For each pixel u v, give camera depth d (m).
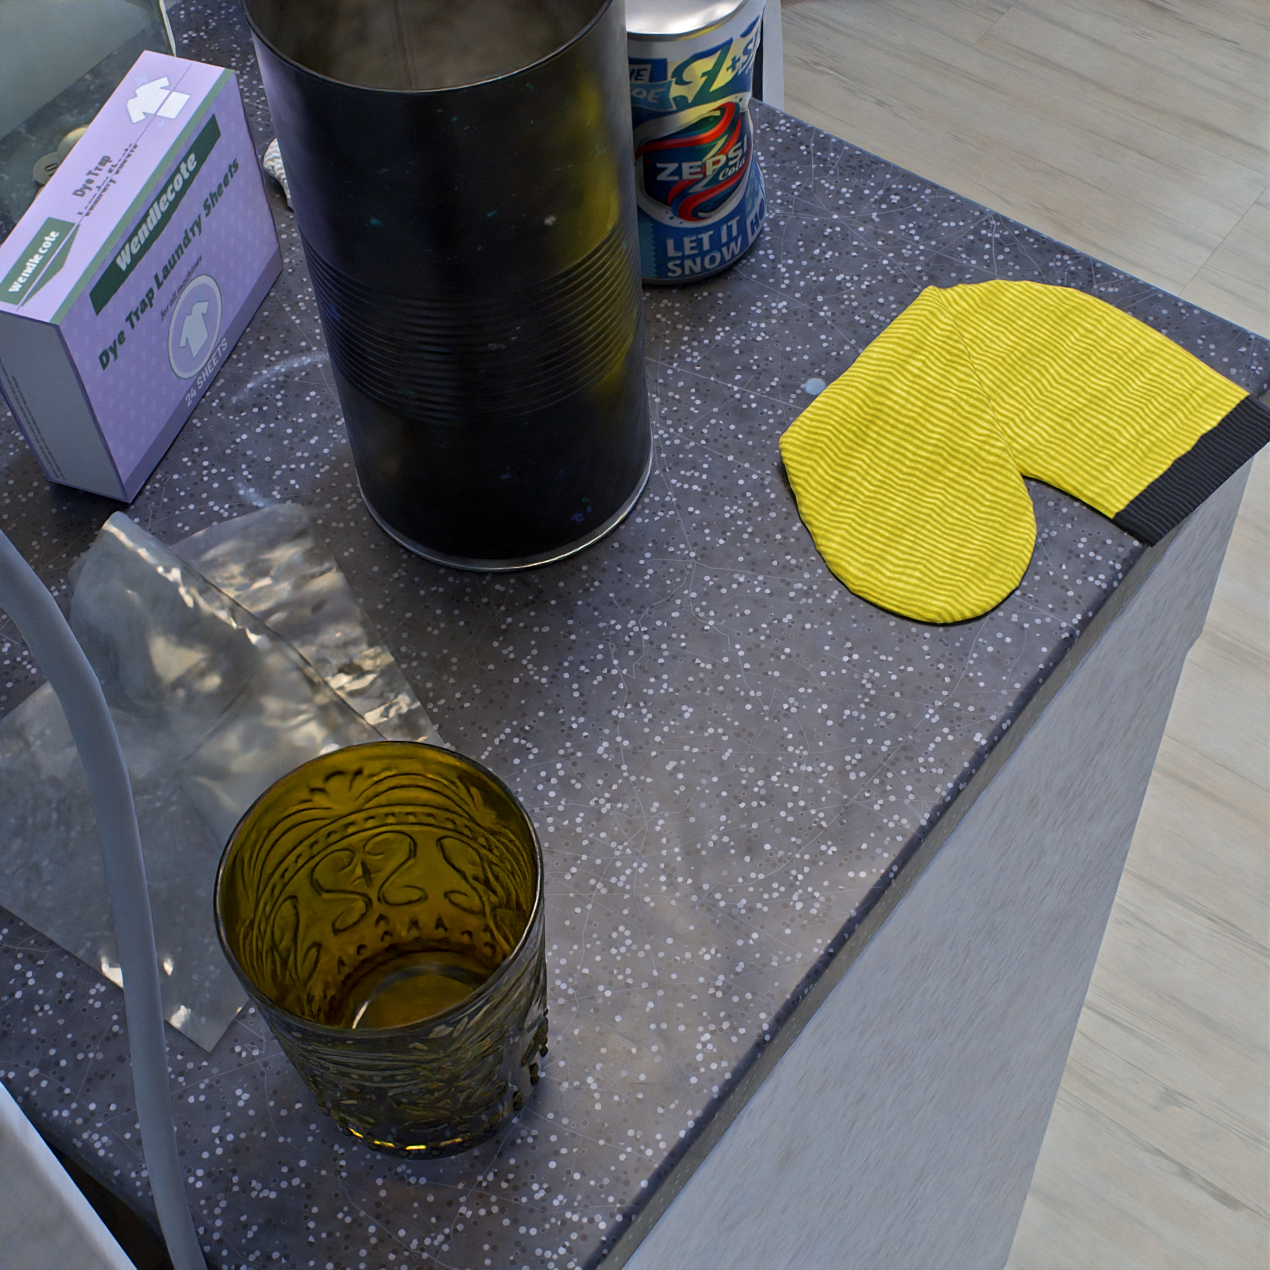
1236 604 1.761
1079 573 0.679
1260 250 1.989
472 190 0.554
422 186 0.552
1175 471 0.697
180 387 0.719
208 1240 0.567
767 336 0.743
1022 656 0.662
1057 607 0.672
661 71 0.675
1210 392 0.715
